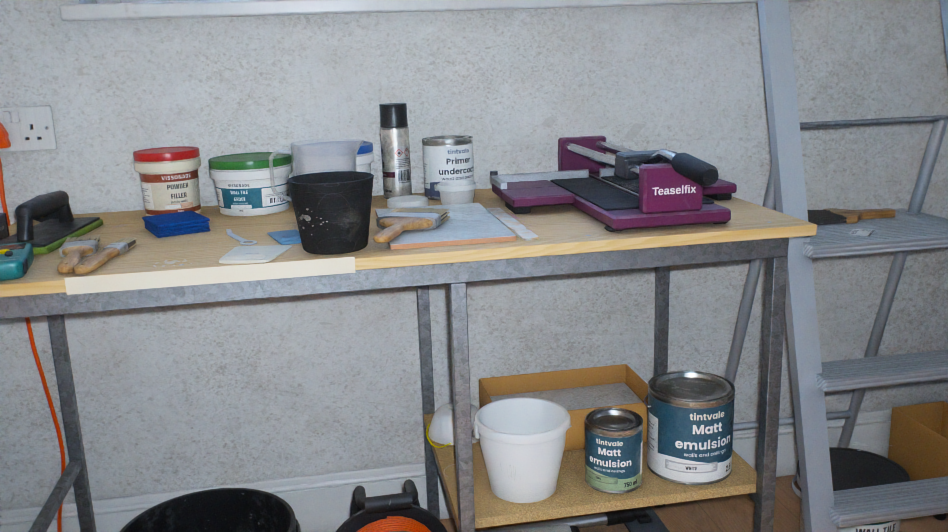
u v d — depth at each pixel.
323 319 1.906
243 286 1.287
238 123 1.780
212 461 1.934
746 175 2.010
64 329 1.742
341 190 1.269
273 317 1.885
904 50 2.010
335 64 1.788
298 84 1.784
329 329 1.914
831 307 2.130
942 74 2.041
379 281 1.322
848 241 1.582
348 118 1.817
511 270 1.357
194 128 1.767
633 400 1.828
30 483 1.872
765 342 1.485
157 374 1.868
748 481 1.568
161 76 1.733
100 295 1.252
